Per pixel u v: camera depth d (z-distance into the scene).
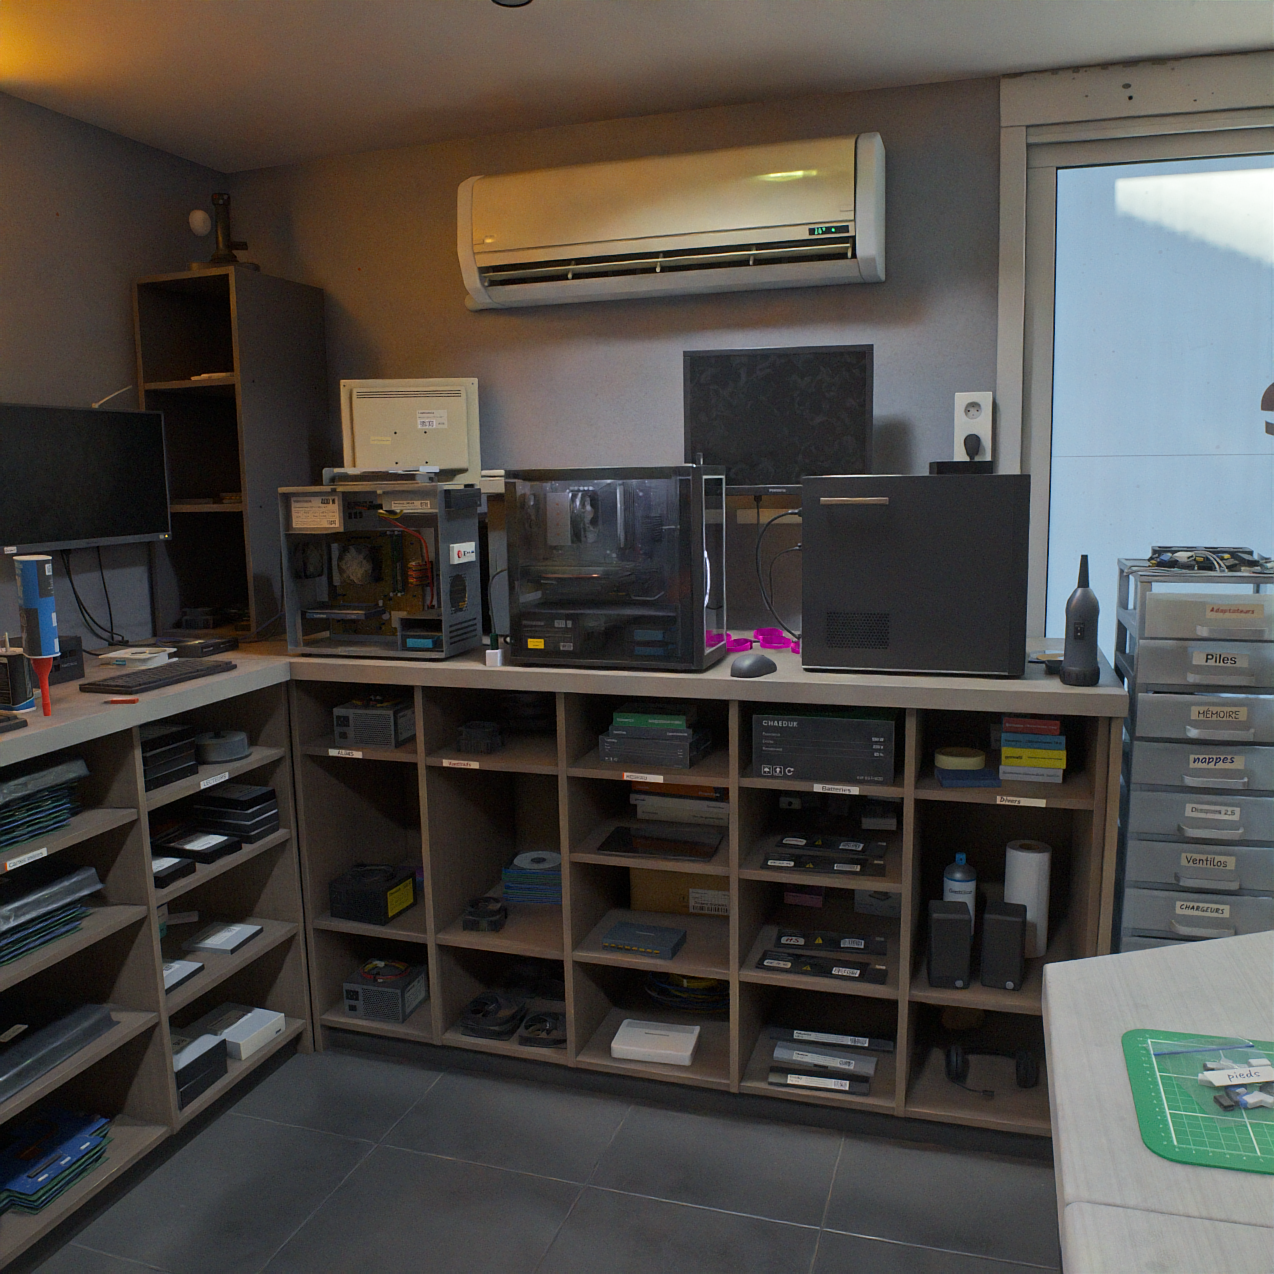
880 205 2.366
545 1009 2.581
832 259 2.466
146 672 2.164
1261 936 0.997
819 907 2.529
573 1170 2.108
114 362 2.644
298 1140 2.214
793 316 2.579
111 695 2.023
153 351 2.721
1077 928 2.165
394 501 2.334
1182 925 1.980
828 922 2.442
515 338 2.805
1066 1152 0.687
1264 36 2.114
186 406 2.844
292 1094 2.386
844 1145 2.168
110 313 2.624
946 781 2.044
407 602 2.511
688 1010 2.555
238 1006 2.524
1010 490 1.956
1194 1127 0.703
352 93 2.408
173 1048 2.252
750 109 2.538
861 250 2.328
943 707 1.956
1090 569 2.489
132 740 1.994
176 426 2.811
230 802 2.367
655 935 2.331
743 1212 1.973
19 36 2.008
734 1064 2.232
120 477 2.549
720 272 2.465
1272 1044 0.802
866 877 2.113
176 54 2.140
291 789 2.466
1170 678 1.932
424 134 2.720
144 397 2.697
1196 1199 0.635
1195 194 2.307
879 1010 2.539
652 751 2.250
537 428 2.822
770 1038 2.419
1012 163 2.369
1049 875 2.225
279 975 2.545
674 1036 2.384
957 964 2.097
